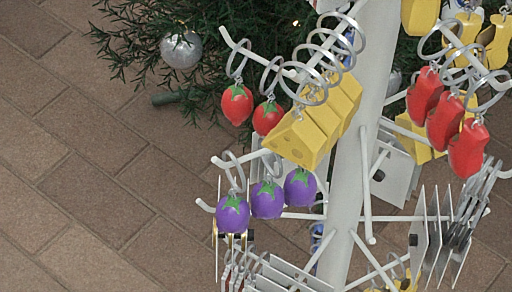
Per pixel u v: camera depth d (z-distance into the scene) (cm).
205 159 188.2
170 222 180.7
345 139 65.5
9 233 178.0
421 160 70.0
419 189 185.8
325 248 76.9
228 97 70.0
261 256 86.1
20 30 205.4
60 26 206.2
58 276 173.6
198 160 188.1
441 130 54.6
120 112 194.4
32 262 174.8
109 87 197.4
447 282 175.2
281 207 66.5
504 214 183.1
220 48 165.8
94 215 180.7
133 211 181.4
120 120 193.3
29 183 184.5
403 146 71.0
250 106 70.5
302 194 66.5
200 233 179.2
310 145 52.6
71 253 176.2
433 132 55.1
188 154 188.8
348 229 73.8
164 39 139.9
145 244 177.7
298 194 66.5
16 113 193.2
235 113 70.4
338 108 54.1
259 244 178.3
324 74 55.7
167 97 192.7
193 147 189.7
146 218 180.7
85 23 206.8
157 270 174.8
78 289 172.2
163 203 182.6
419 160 70.0
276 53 150.1
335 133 54.2
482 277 175.6
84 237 178.1
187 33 139.3
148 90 197.2
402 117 69.7
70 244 177.2
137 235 179.0
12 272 173.6
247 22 141.4
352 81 55.2
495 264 177.1
